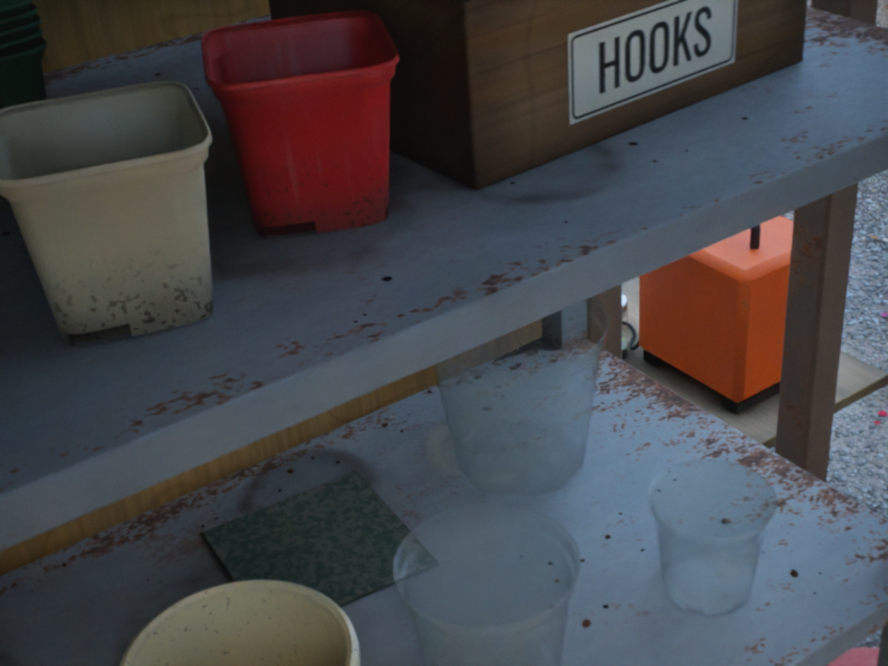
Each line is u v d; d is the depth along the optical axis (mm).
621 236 616
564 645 913
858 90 753
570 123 693
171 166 522
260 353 547
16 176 576
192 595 798
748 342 1814
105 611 974
